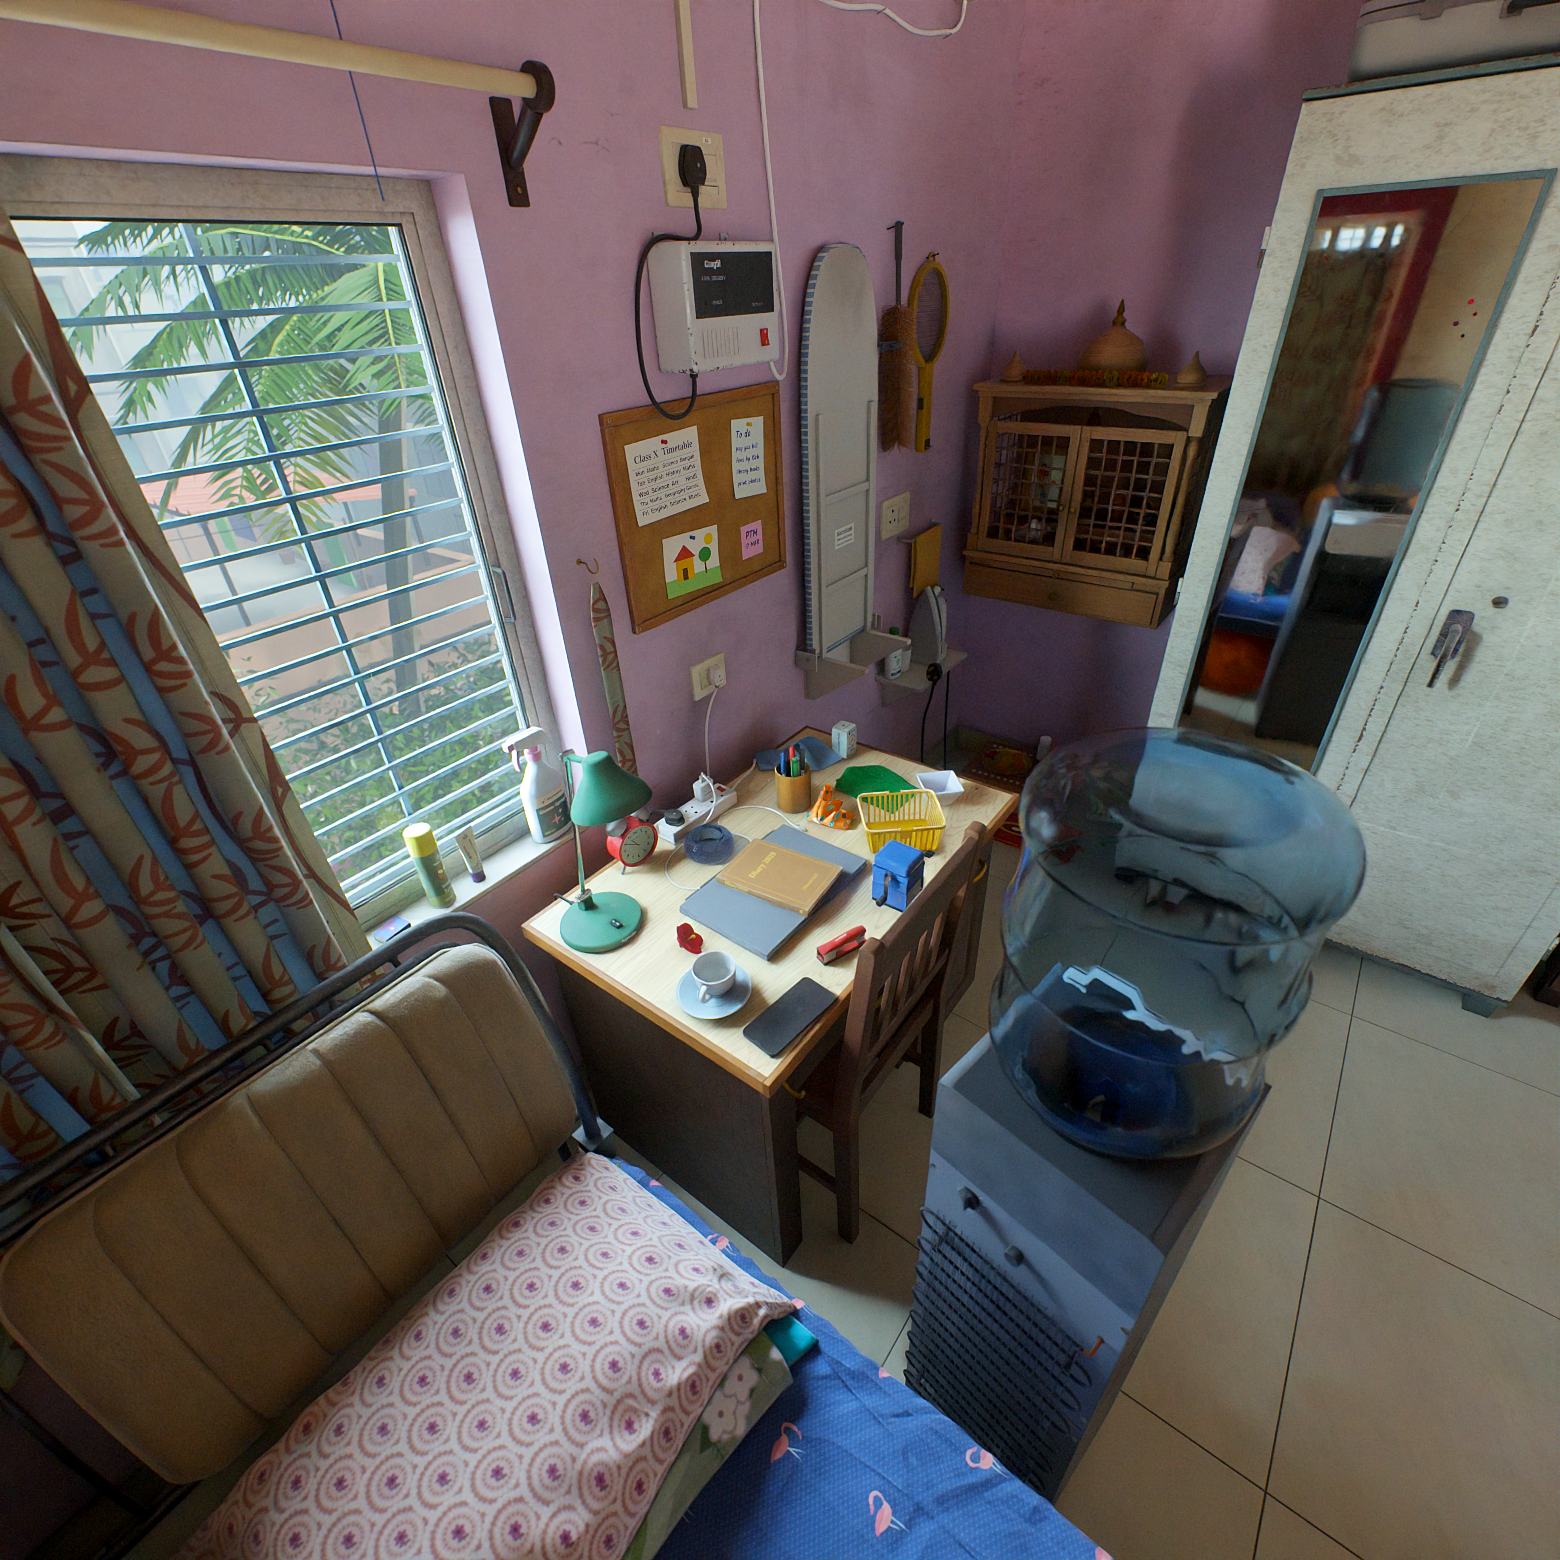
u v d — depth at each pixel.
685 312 1.352
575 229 1.238
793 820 1.741
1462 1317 1.460
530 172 1.154
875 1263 1.583
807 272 1.694
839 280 1.710
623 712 1.602
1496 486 1.513
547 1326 0.946
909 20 1.709
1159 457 2.330
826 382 1.782
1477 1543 1.205
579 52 1.158
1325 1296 1.499
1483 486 1.521
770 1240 1.552
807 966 1.369
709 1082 1.377
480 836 1.566
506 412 1.261
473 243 1.132
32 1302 0.781
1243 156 1.925
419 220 1.132
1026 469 2.551
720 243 1.357
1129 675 2.705
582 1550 0.813
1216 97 1.906
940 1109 0.907
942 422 2.371
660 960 1.396
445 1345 0.941
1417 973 2.029
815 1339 1.063
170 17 0.742
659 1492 0.899
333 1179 0.981
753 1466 0.964
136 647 0.841
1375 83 1.366
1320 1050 1.962
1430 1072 1.896
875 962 1.126
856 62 1.620
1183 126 1.966
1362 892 2.015
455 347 1.228
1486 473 1.510
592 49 1.172
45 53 0.751
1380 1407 1.351
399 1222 1.047
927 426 2.241
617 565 1.518
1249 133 1.900
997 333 2.454
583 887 1.457
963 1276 0.977
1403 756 1.820
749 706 2.016
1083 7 1.977
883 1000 1.301
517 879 1.559
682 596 1.675
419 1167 1.062
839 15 1.543
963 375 2.386
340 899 1.208
